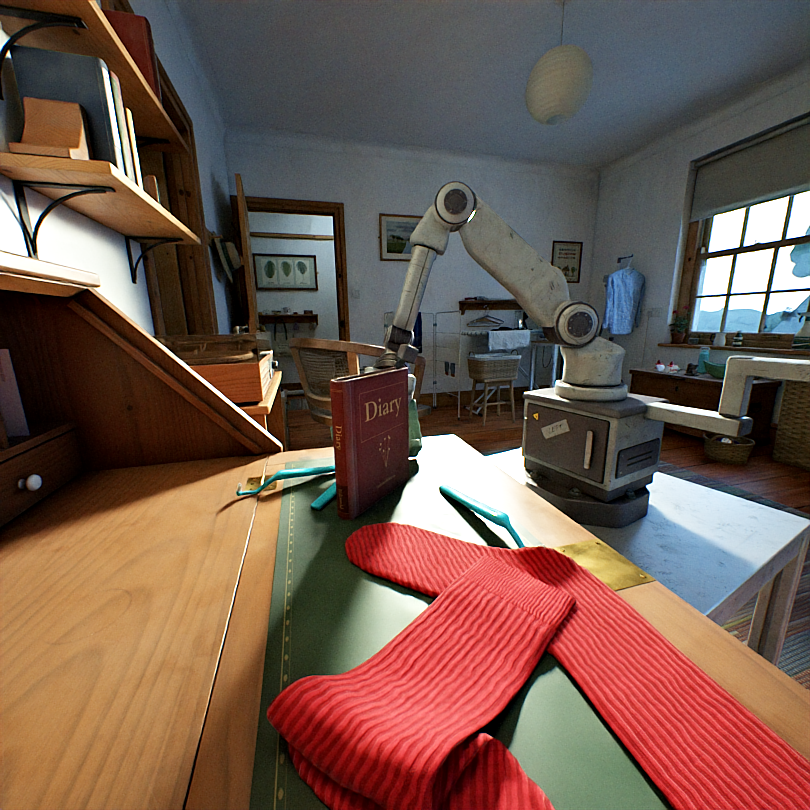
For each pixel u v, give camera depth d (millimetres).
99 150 744
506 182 3861
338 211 3469
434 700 193
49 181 714
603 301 4221
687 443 2830
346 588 286
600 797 159
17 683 215
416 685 204
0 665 226
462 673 210
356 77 2476
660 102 2821
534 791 158
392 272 3734
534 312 647
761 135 2768
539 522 377
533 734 184
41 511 415
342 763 157
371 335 3809
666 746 174
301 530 368
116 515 404
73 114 701
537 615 247
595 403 634
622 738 179
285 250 4635
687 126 3157
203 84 2446
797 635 1110
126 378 516
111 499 441
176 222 1042
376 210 3569
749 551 567
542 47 2231
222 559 325
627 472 629
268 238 4555
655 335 3633
